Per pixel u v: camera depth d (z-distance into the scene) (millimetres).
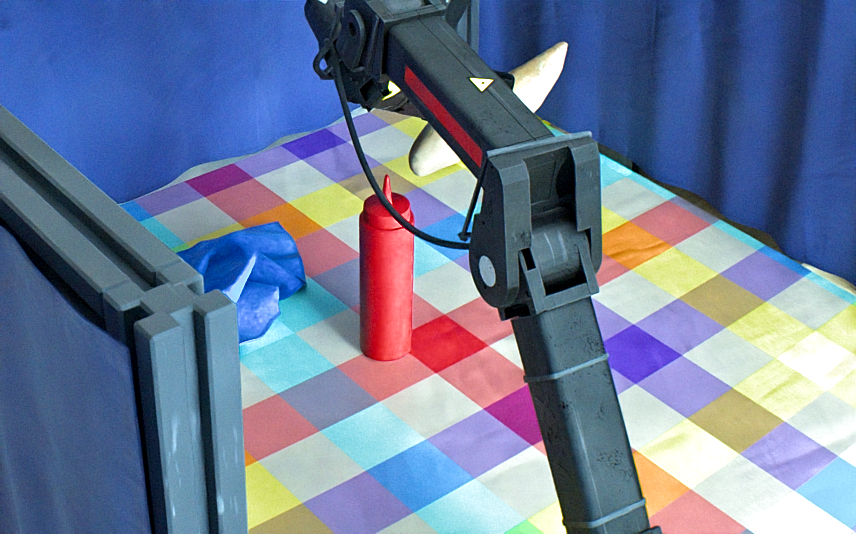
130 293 575
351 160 1835
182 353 558
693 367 1399
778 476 1237
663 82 1675
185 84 1793
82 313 608
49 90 1683
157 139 1780
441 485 1288
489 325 1502
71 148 1728
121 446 577
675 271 1554
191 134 1828
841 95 1434
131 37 1704
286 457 1344
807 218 1518
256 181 1806
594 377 1009
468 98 1067
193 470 586
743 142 1586
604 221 1659
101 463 598
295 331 1523
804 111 1483
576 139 1016
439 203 1727
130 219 625
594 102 1809
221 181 1812
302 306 1562
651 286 1534
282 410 1407
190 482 588
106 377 564
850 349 1389
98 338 558
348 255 1644
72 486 642
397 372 1445
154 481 590
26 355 652
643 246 1605
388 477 1305
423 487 1288
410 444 1344
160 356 552
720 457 1273
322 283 1598
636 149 1762
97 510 622
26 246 657
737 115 1582
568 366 1006
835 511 1182
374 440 1354
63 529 687
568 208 1065
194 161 1847
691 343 1435
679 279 1539
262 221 1722
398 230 1390
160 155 1791
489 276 1033
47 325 603
